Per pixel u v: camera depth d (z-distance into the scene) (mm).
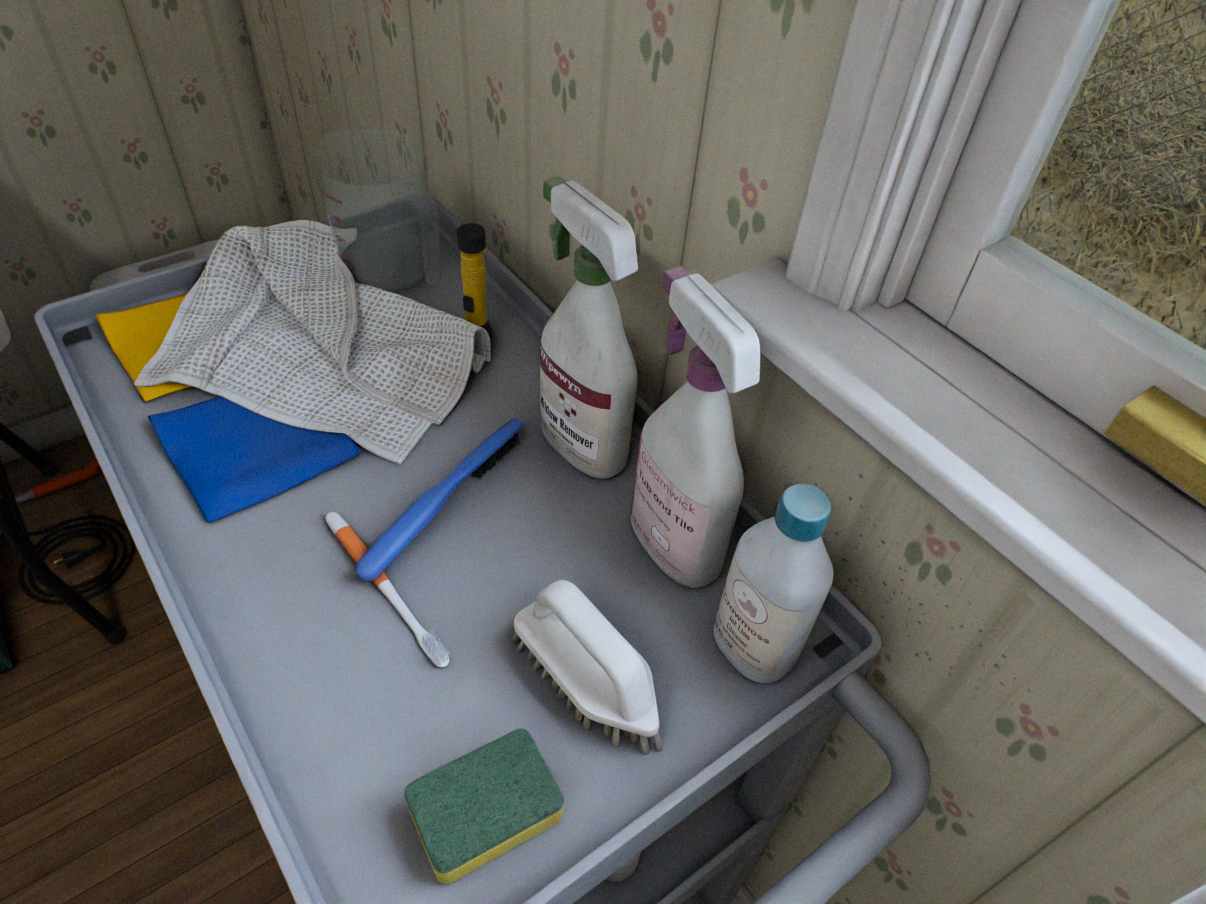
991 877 782
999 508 515
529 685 682
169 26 1521
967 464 538
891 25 504
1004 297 579
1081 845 670
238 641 691
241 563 741
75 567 1682
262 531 764
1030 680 644
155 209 1706
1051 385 577
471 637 707
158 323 931
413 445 841
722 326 577
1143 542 504
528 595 738
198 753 1455
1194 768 557
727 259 733
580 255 689
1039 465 541
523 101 899
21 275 1634
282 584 729
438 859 561
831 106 558
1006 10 487
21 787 1399
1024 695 655
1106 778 622
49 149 1530
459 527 781
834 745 913
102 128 1559
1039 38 493
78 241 1657
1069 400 570
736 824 949
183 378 855
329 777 623
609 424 770
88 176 1596
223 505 769
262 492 784
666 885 902
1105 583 482
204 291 958
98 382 874
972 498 520
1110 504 523
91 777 1417
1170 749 566
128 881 1317
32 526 1740
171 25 1522
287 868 553
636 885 900
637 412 870
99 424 835
